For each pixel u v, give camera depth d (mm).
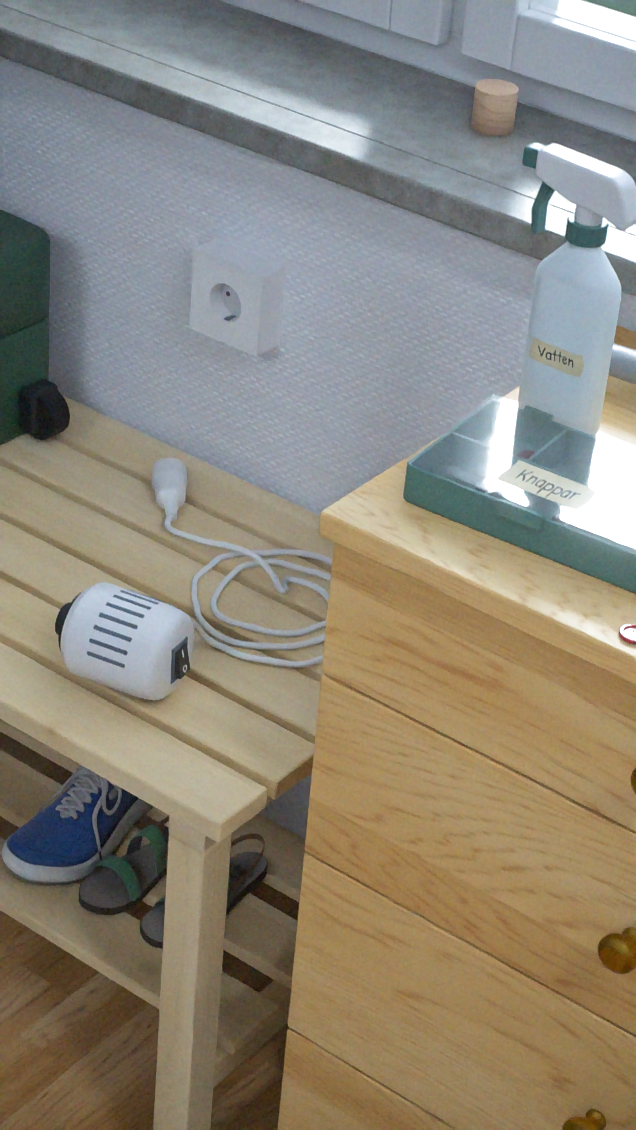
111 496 2258
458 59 2175
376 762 1752
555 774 1641
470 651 1643
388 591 1670
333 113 2091
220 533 2216
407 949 1818
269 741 1943
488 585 1586
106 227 2302
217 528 2223
